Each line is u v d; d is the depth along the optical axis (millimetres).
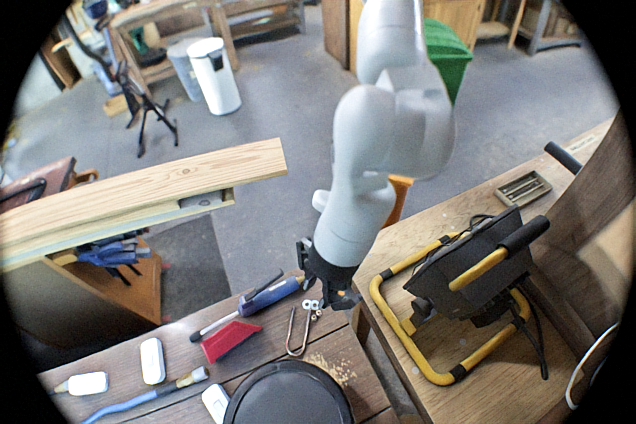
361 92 213
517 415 438
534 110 2328
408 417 974
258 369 424
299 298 610
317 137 2299
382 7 251
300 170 2089
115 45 2296
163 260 1721
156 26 3995
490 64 2849
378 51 241
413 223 700
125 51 2486
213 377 526
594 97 2443
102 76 2706
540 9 2728
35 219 720
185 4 2434
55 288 925
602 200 384
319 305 477
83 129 2773
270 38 3633
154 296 1429
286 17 3650
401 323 537
